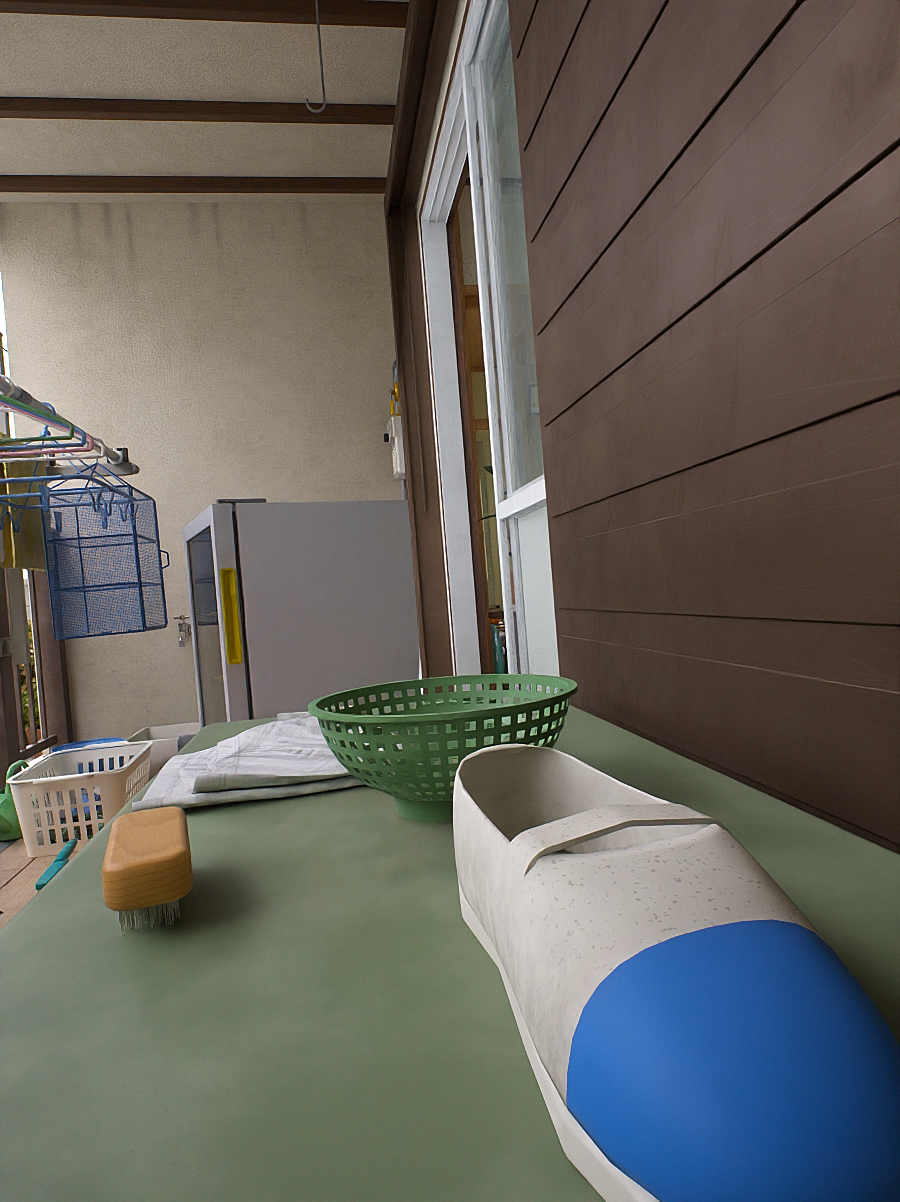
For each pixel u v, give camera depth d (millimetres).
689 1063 161
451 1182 177
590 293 805
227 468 3150
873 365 402
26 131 2586
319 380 3207
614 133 712
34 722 2805
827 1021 167
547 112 895
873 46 384
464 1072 217
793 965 182
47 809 2047
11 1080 230
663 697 698
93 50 2240
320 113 2558
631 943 191
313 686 1691
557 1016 191
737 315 531
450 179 2496
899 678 406
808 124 437
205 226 3132
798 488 474
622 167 693
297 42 2272
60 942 326
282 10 2094
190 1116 208
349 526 1736
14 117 2442
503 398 1888
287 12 2097
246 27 2197
